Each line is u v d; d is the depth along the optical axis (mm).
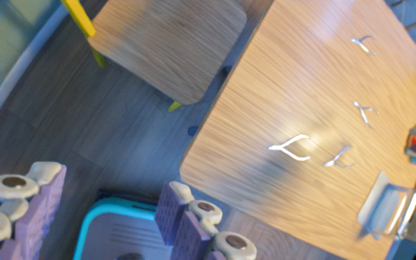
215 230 78
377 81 507
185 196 97
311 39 443
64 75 962
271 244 1281
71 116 972
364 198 493
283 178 421
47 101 940
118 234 804
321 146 449
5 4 570
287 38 424
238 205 393
